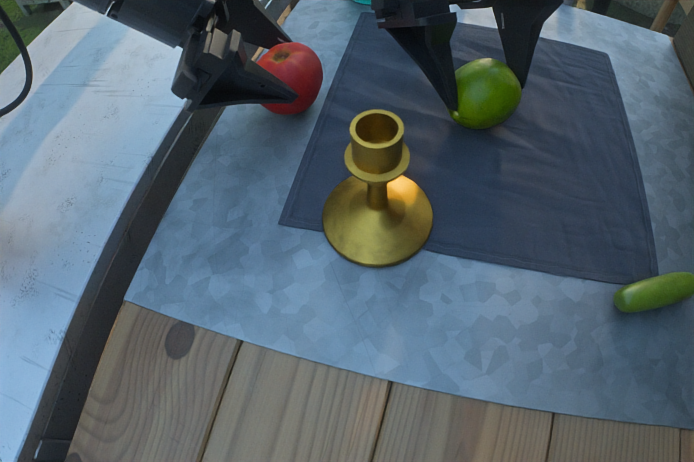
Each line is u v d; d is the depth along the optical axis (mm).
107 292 280
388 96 356
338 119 344
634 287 237
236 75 272
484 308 259
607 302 254
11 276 257
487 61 295
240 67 249
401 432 225
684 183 301
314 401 236
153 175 313
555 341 244
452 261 276
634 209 288
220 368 247
